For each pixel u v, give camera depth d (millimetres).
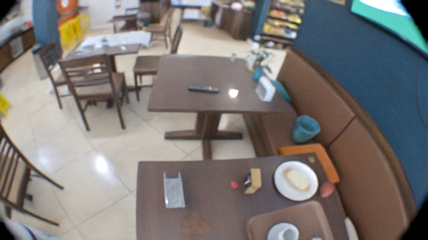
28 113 1645
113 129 1689
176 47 1631
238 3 4180
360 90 906
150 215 514
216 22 5403
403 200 420
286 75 1649
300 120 1237
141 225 480
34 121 1572
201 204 570
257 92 1120
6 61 2540
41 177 905
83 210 1029
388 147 641
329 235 458
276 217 543
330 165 979
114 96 1431
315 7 1150
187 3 4681
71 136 1534
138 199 551
